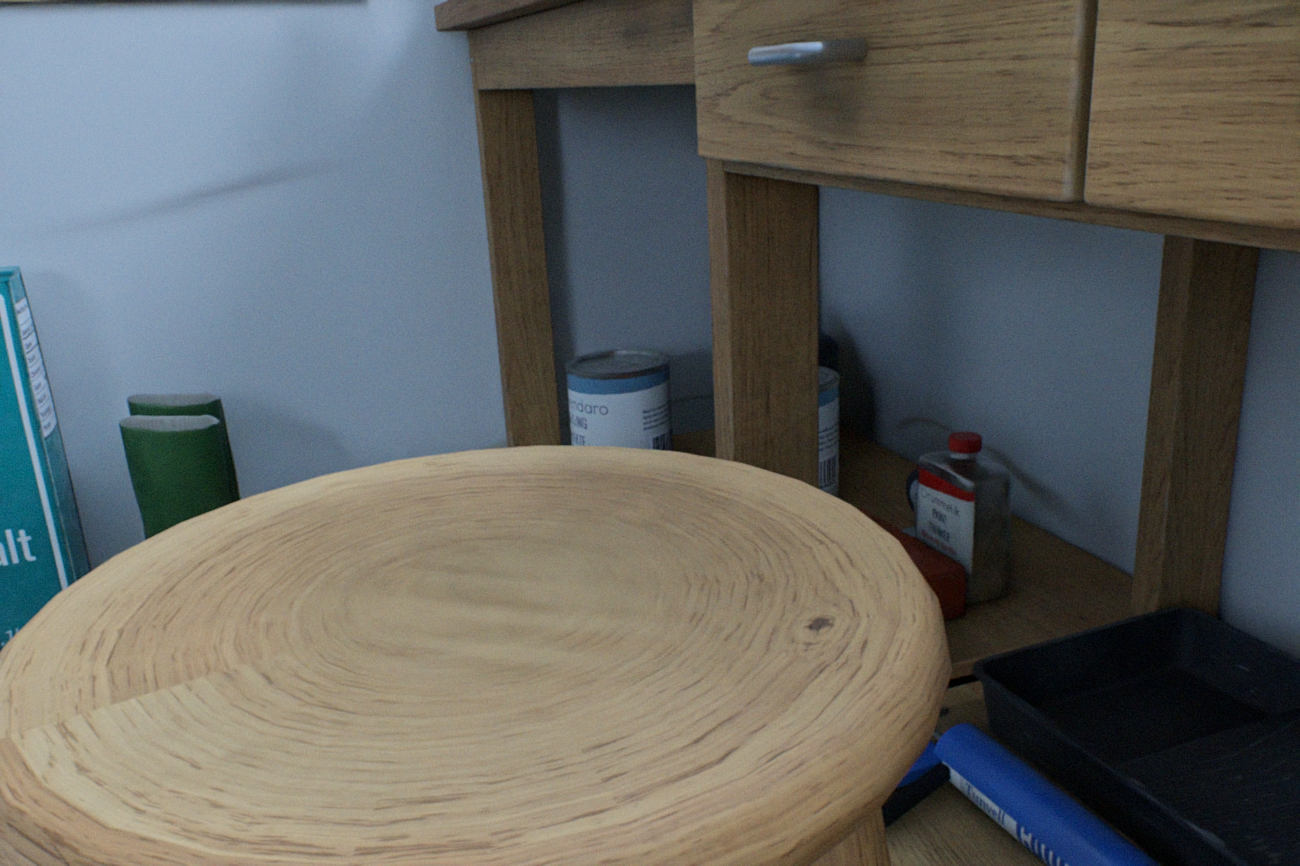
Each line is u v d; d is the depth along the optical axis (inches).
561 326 78.15
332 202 70.78
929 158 24.23
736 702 12.14
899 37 24.61
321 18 67.74
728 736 11.52
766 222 37.40
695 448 76.38
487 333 76.48
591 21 46.50
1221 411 46.73
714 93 34.14
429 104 71.17
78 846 10.45
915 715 12.20
